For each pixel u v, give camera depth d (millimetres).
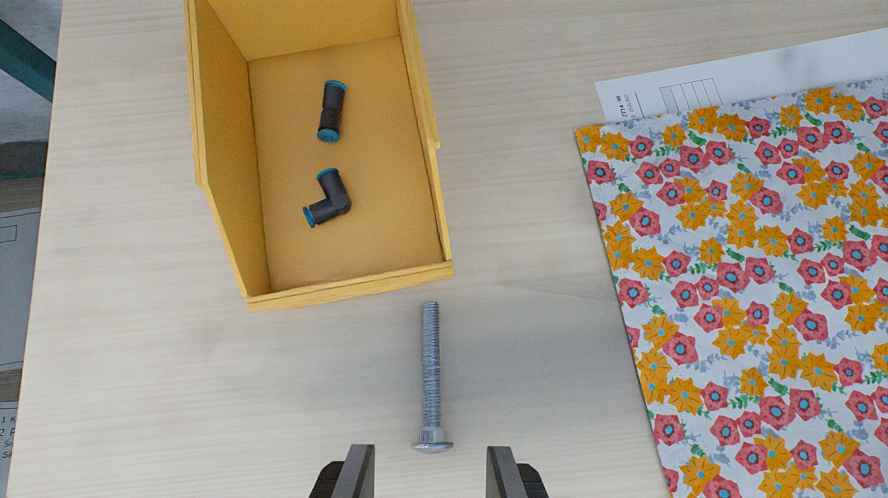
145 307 287
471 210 301
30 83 461
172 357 280
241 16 286
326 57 323
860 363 275
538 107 318
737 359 276
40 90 472
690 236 294
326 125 298
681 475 261
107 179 307
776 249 291
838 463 263
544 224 299
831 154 306
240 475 264
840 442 265
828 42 329
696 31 332
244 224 264
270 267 288
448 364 278
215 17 277
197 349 281
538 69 325
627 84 322
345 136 309
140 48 330
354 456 142
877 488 260
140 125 316
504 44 330
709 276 288
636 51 328
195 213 301
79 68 326
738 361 276
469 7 337
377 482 263
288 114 313
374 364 278
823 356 276
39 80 458
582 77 323
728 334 279
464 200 302
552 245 295
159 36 332
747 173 303
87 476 264
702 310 283
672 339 279
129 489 263
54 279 291
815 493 259
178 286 290
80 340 282
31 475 265
